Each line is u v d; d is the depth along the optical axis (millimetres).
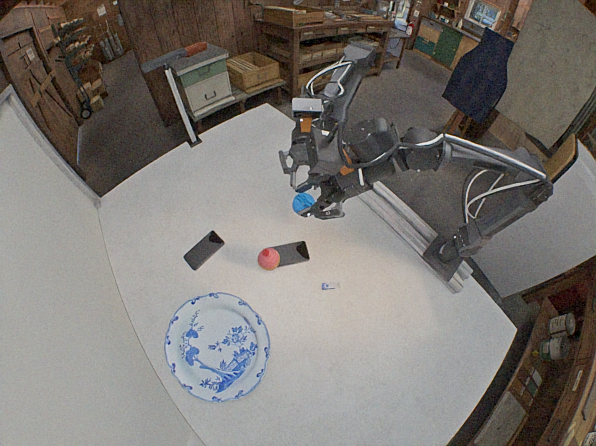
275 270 674
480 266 1429
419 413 466
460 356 542
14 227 240
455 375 514
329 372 536
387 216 731
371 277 670
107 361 351
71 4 1828
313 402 495
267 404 488
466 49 2871
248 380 478
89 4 2263
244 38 1924
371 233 744
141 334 550
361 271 679
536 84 822
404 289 652
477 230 493
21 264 232
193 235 720
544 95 813
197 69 1443
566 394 364
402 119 2287
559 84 663
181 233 722
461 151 307
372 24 1954
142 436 270
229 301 573
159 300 607
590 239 581
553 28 447
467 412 448
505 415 723
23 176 312
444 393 489
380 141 329
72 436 129
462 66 1166
